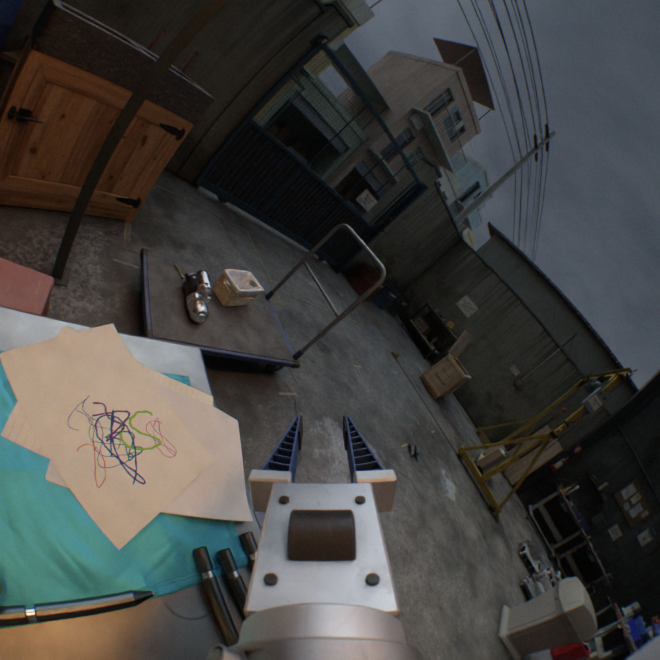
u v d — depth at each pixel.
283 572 0.099
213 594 0.178
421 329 5.912
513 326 5.198
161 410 0.289
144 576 0.159
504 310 5.361
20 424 0.157
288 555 0.107
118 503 0.188
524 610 1.350
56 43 0.486
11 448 0.140
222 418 0.354
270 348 1.561
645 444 3.144
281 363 1.568
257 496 0.172
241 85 2.209
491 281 5.618
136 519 0.190
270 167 3.027
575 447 3.907
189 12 1.429
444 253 6.342
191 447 0.287
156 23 1.381
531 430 4.592
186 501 0.239
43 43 0.446
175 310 1.182
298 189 3.433
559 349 4.560
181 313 1.201
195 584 0.183
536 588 1.995
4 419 0.147
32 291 0.459
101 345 0.277
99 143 1.026
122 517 0.182
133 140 1.160
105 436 0.219
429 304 5.913
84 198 0.793
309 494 0.153
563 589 1.251
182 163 2.577
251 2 1.561
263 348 1.511
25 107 0.592
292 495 0.152
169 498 0.227
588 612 0.936
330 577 0.097
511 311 5.271
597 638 1.686
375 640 0.058
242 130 2.525
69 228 0.835
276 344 1.634
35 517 0.124
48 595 0.092
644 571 2.289
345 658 0.050
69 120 0.809
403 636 0.070
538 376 4.729
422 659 0.058
